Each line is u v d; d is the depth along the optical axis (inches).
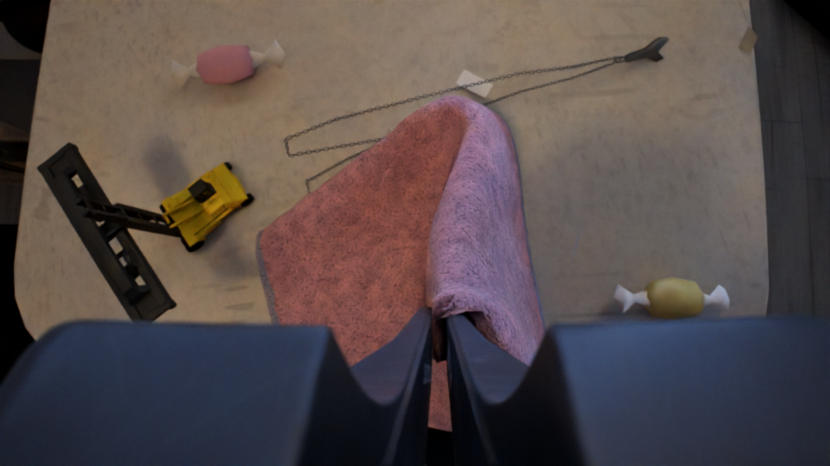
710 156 8.83
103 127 8.77
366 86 8.90
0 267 50.20
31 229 8.55
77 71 8.89
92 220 6.56
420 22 9.05
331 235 8.16
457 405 3.86
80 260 8.50
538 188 8.73
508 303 5.76
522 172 8.76
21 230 8.54
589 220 8.68
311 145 8.77
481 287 5.35
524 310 7.44
